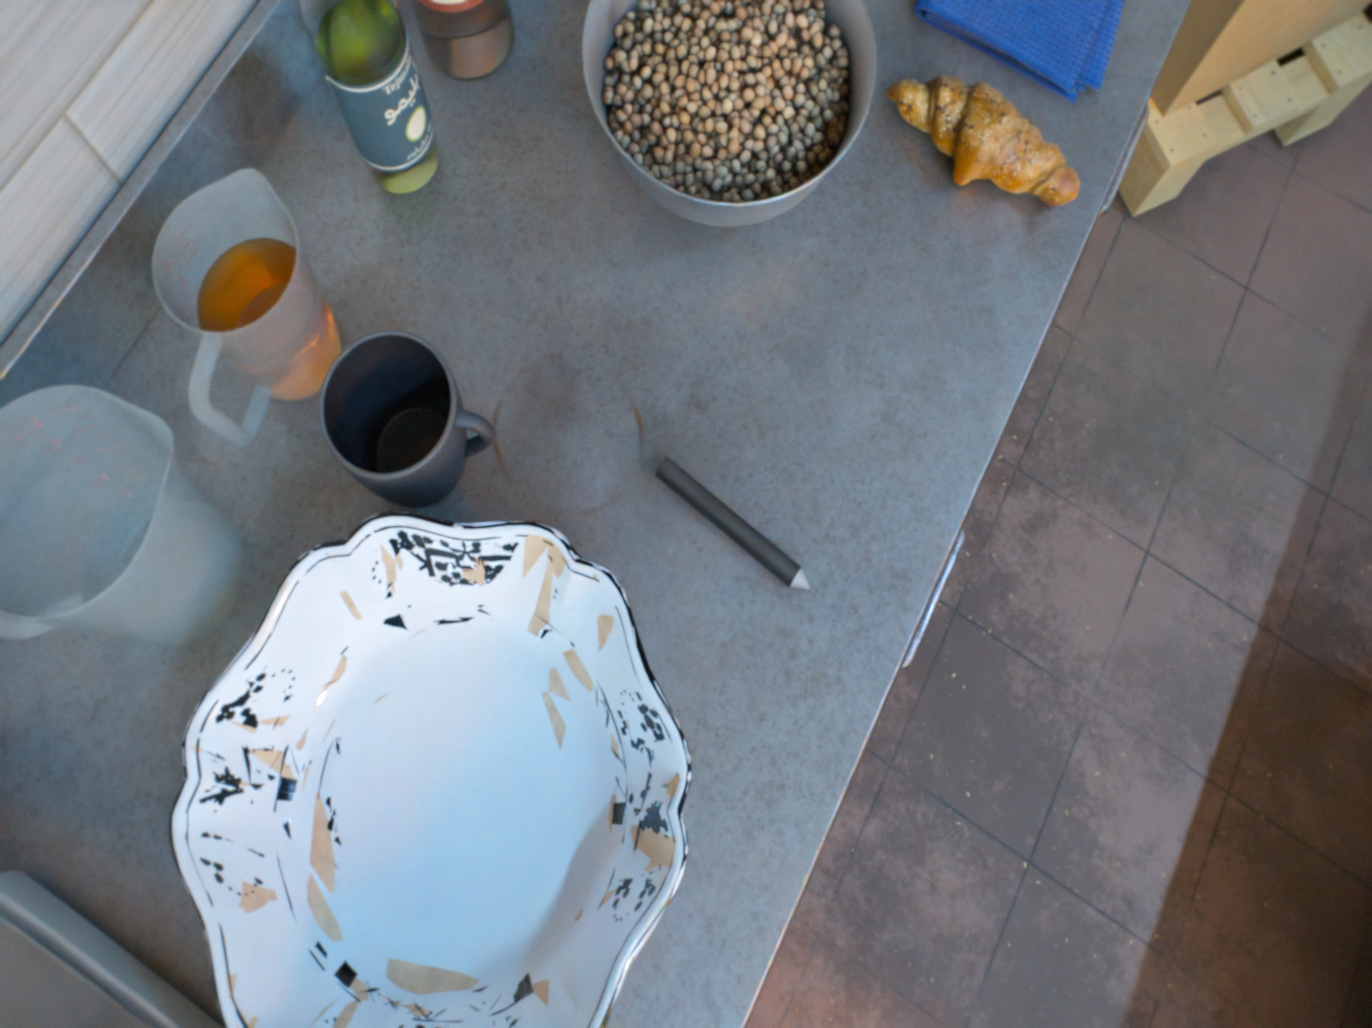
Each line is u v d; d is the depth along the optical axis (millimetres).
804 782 653
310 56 747
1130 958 1454
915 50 798
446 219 744
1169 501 1632
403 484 615
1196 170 1701
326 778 618
